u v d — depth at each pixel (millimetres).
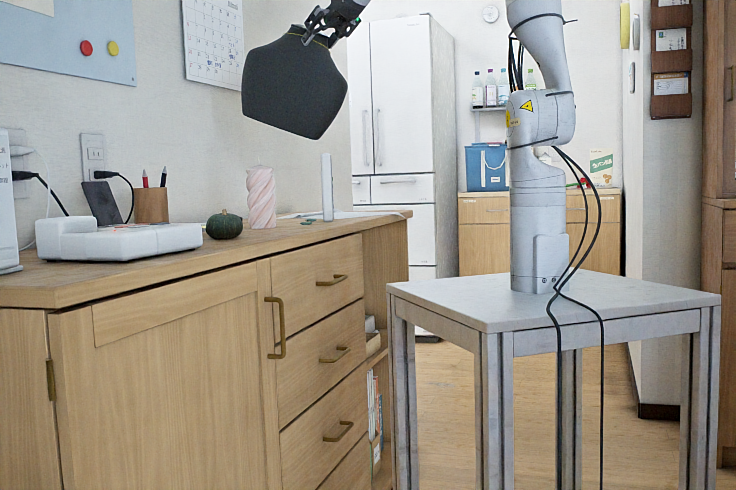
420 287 1195
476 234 4211
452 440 2602
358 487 1735
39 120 1297
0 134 859
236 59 2002
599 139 4387
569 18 4360
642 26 2604
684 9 2501
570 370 1360
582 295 1061
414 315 1137
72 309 784
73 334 779
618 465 2318
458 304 1025
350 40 4053
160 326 949
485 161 4193
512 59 1151
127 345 881
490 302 1031
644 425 2673
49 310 772
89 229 1043
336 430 1586
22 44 1247
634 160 3157
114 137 1505
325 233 1521
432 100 3971
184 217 1768
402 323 1232
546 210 1079
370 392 2095
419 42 3923
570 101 1070
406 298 1161
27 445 794
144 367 914
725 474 2210
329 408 1544
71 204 1380
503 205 4138
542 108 1063
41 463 790
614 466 2312
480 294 1103
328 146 2734
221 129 1944
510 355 909
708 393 1039
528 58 4470
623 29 3424
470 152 4214
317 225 1633
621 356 3682
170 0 1703
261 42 2178
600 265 3996
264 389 1237
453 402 3041
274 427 1276
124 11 1524
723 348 2190
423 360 3757
